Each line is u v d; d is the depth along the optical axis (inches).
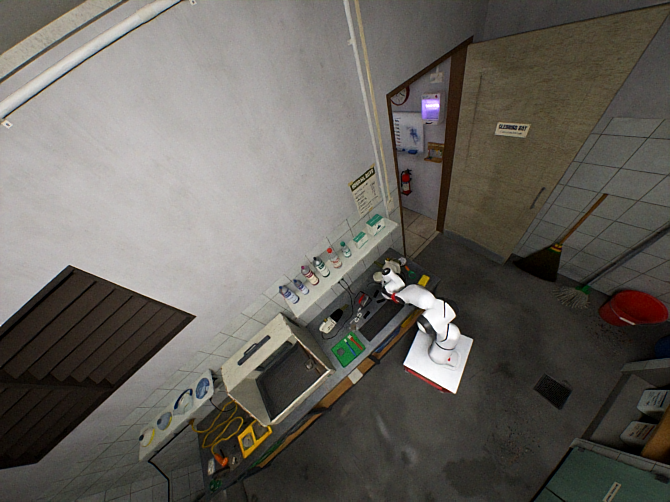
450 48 41.28
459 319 78.23
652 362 44.45
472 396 62.96
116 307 31.43
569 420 50.58
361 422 71.36
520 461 50.21
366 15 28.54
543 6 34.89
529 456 50.03
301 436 76.00
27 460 34.27
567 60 33.08
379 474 60.66
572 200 53.70
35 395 30.57
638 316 54.04
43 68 15.42
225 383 49.18
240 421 59.04
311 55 27.72
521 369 61.47
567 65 33.40
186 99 22.73
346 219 52.88
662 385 43.66
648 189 40.18
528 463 49.37
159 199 26.75
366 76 34.35
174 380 46.99
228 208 33.56
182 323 40.73
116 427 43.48
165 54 19.57
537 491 45.92
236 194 33.09
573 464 42.23
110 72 17.98
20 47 13.88
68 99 17.26
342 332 63.58
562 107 37.87
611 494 31.72
